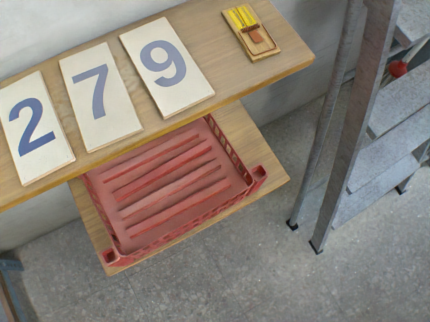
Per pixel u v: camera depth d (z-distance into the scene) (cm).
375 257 114.1
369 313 105.3
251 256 114.7
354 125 64.0
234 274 111.9
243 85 45.1
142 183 65.8
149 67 45.2
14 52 42.2
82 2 41.6
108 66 45.2
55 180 39.1
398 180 101.6
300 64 47.0
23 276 108.4
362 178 80.1
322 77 120.7
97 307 105.5
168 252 114.8
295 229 116.2
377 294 108.2
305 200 123.6
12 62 43.4
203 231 118.3
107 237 69.8
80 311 104.5
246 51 46.8
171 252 114.8
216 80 45.4
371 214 121.2
